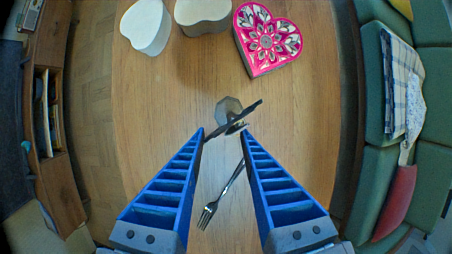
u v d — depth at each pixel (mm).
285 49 235
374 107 466
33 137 272
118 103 255
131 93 255
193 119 272
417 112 334
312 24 258
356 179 622
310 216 76
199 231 307
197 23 205
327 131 294
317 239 53
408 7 236
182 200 74
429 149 320
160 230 56
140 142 270
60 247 405
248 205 305
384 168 432
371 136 494
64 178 519
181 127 272
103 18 618
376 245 458
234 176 286
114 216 823
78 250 608
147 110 262
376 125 461
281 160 295
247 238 319
